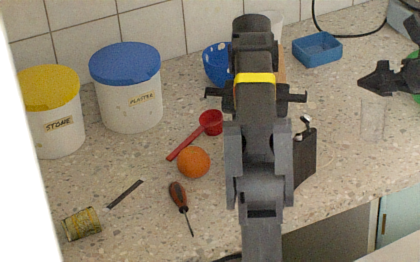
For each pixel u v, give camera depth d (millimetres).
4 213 671
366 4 1998
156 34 1795
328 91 1707
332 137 1579
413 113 1625
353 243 1635
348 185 1463
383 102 1662
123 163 1556
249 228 1021
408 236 1437
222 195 1464
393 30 1890
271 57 1163
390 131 1583
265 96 1042
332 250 1745
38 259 714
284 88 1349
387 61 1347
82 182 1518
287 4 1906
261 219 1011
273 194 995
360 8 1984
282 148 981
